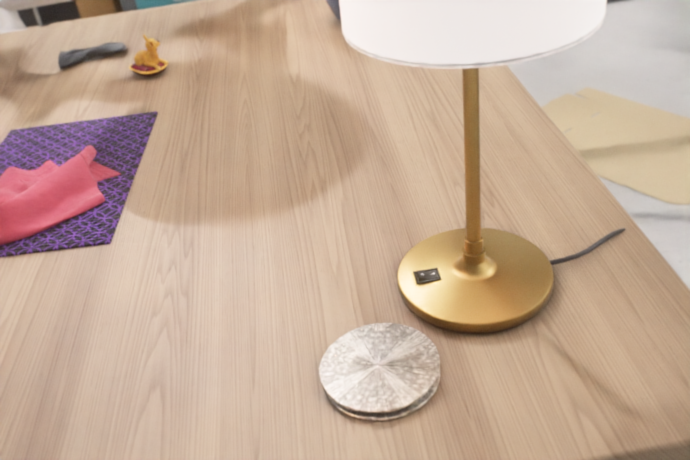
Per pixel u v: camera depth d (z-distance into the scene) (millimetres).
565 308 676
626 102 2521
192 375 661
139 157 1020
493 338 655
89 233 872
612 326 650
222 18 1489
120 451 599
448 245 747
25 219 879
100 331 726
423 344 645
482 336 659
